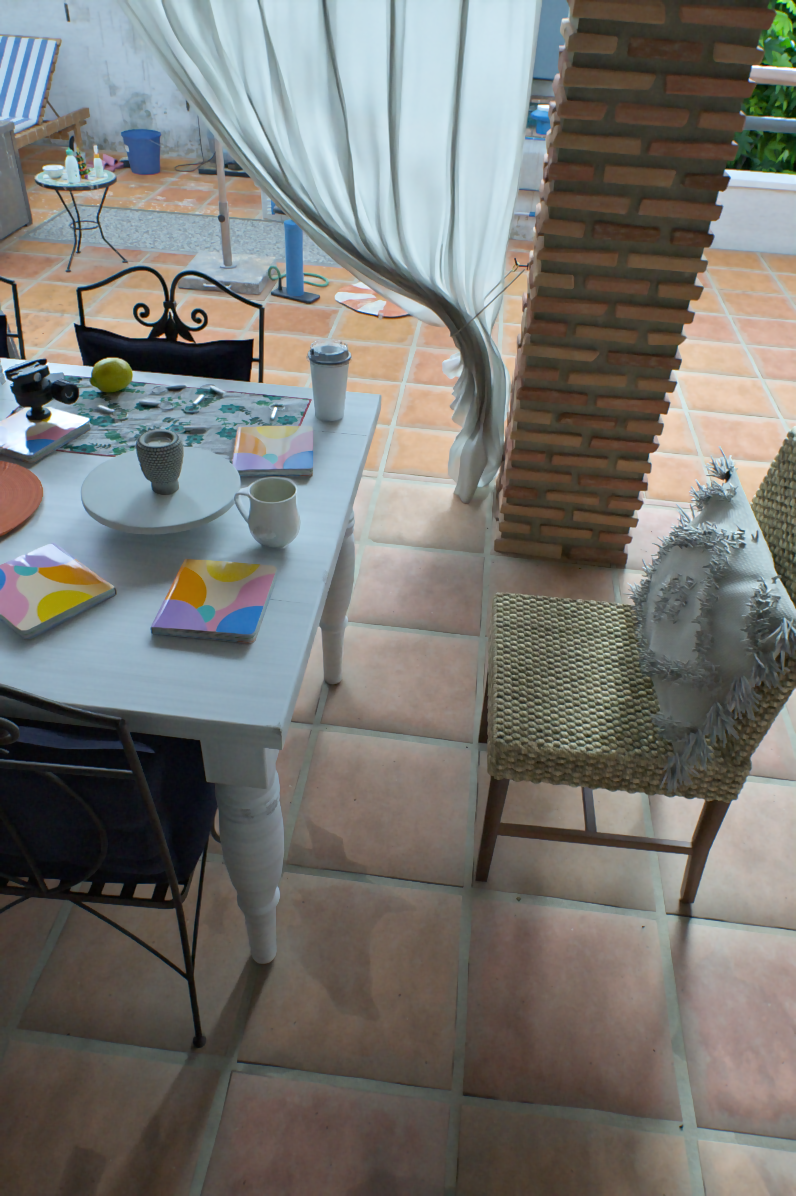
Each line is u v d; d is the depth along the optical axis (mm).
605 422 2508
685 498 3164
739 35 1907
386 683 2333
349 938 1753
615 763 1567
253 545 1496
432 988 1680
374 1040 1598
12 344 3489
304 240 5339
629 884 1883
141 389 1942
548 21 5924
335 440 1803
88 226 5347
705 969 1738
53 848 1293
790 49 5581
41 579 1364
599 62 1968
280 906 1801
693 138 2042
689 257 2210
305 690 2298
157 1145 1447
